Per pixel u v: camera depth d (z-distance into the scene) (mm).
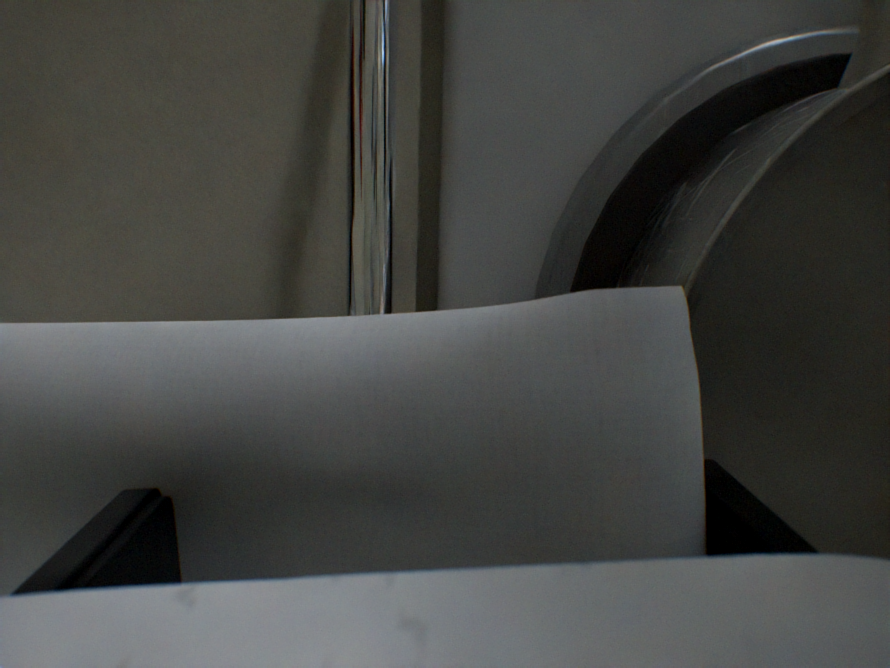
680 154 200
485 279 218
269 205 227
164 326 137
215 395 124
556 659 53
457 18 207
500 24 207
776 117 173
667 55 207
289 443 120
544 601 61
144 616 62
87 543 108
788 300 201
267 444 122
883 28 142
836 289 200
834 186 196
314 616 60
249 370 123
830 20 205
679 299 107
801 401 205
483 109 210
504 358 108
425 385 111
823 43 201
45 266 231
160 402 129
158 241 229
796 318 202
